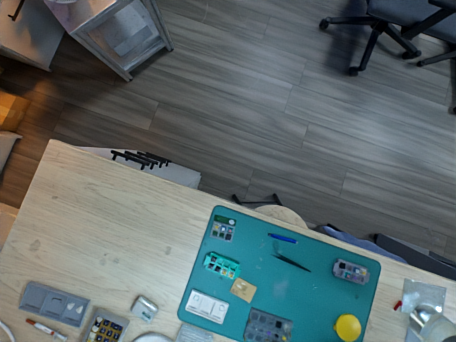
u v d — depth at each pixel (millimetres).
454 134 1466
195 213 672
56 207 667
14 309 637
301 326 642
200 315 630
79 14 887
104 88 1459
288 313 645
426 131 1465
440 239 1396
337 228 1286
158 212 671
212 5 1530
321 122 1460
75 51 1481
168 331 638
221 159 1424
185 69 1481
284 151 1436
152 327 638
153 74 1474
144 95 1459
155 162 862
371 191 1419
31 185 673
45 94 1448
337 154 1440
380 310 653
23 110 1412
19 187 1386
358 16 1540
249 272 655
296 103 1470
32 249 654
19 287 643
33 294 639
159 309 643
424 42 1529
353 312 648
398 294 658
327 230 874
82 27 893
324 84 1486
